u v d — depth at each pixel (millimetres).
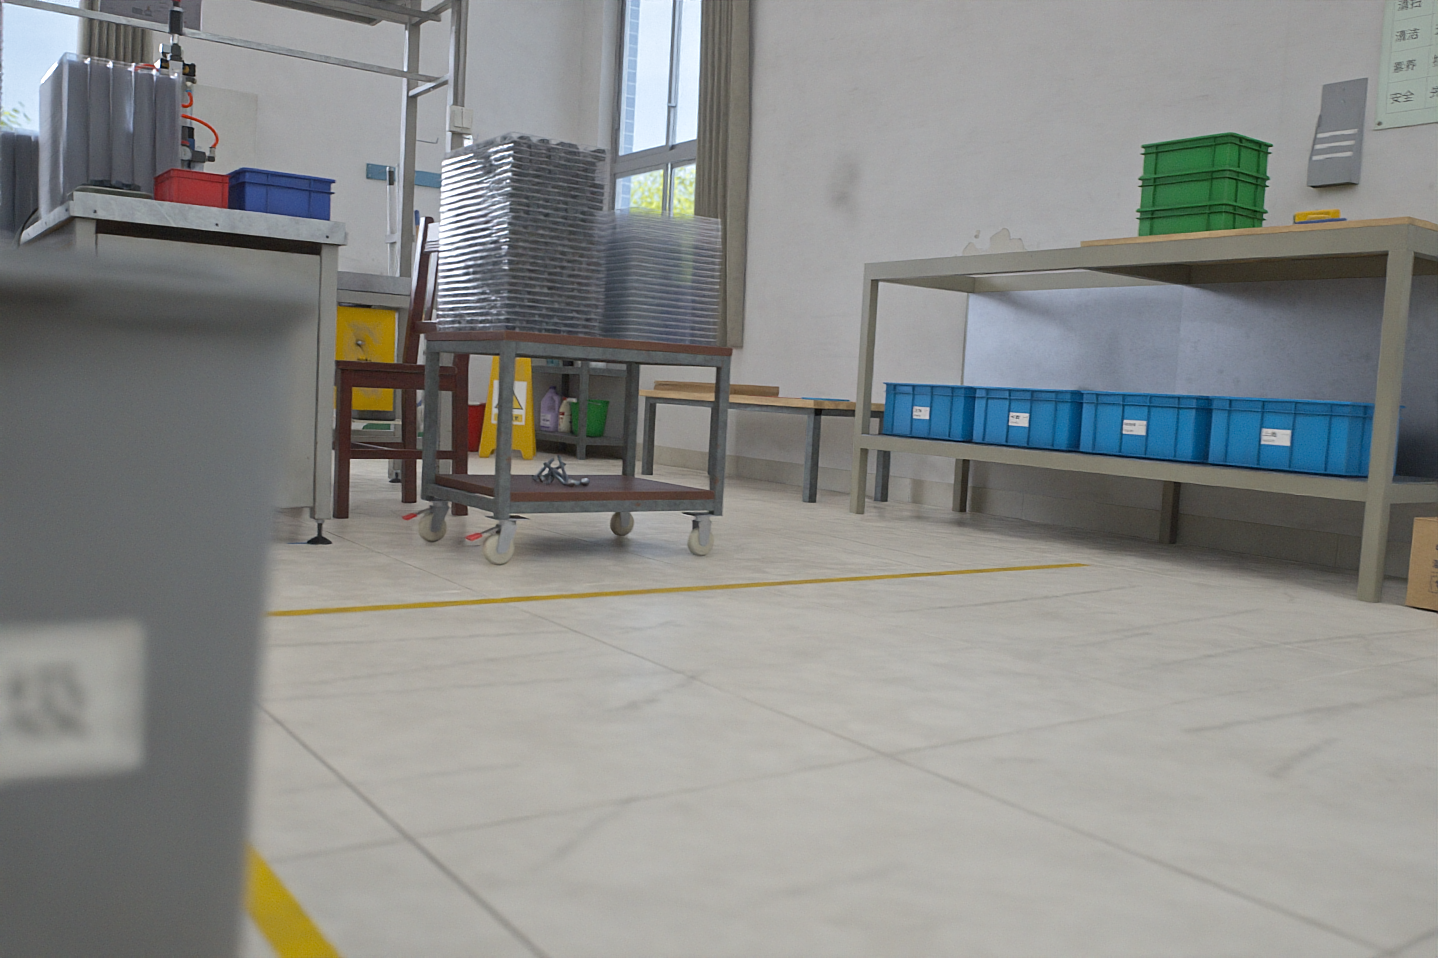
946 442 4069
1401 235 2861
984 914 1030
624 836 1165
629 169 7031
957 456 4027
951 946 966
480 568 2735
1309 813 1336
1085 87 4327
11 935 488
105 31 5755
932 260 4115
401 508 3839
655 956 923
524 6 7070
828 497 5093
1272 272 3685
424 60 6762
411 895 1007
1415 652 2315
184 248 2727
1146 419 3512
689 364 3009
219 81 6163
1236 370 3781
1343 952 987
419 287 3956
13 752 479
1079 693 1846
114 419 484
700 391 5442
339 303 4509
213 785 527
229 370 506
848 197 5360
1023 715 1698
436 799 1238
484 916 975
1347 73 3561
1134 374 4084
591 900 1017
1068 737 1597
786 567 3007
